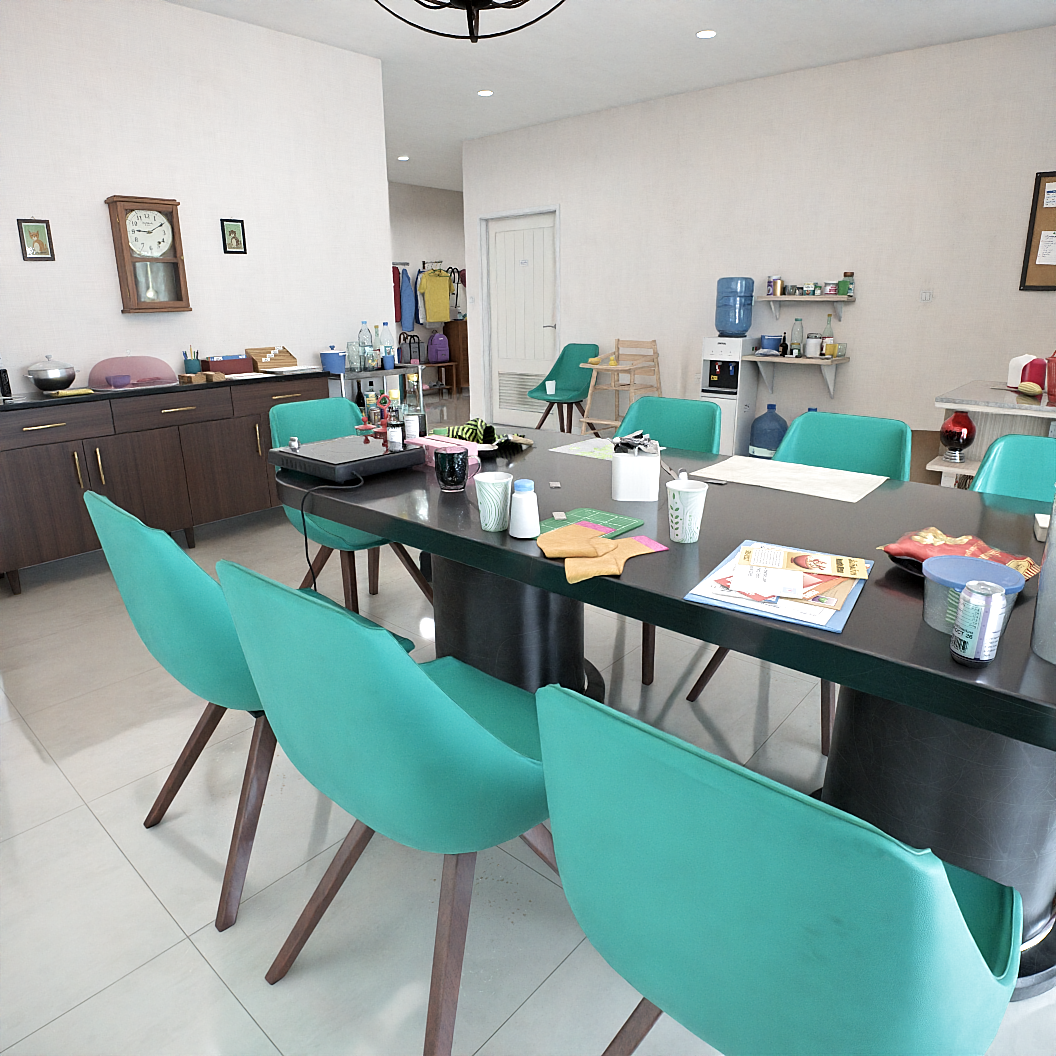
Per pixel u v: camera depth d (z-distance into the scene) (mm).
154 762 1904
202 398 3477
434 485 1809
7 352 3158
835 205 4611
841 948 500
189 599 1223
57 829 1644
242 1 3391
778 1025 575
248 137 3804
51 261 3219
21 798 1749
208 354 3883
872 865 457
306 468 1878
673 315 5595
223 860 1559
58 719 2103
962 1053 568
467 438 2253
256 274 4002
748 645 1039
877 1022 518
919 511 1540
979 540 1152
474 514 1555
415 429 2149
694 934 604
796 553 1253
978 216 4093
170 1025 1178
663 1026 1180
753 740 1985
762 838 507
